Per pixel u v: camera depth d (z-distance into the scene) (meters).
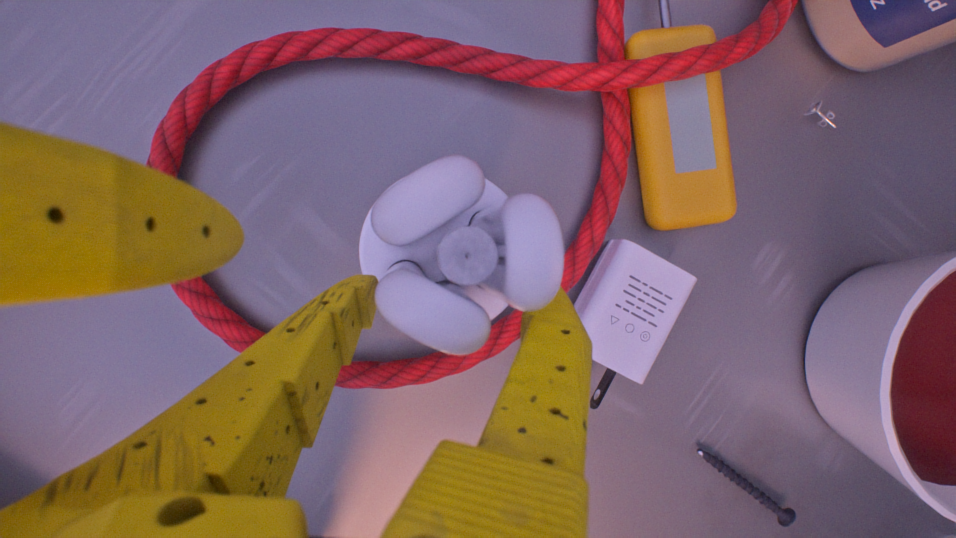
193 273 0.067
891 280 0.198
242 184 0.196
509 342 0.202
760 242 0.226
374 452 0.207
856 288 0.214
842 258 0.232
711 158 0.204
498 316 0.212
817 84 0.227
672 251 0.221
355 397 0.205
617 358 0.194
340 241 0.202
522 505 0.057
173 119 0.181
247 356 0.095
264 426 0.084
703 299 0.223
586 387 0.090
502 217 0.092
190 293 0.185
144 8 0.190
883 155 0.232
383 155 0.203
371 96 0.202
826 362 0.212
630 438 0.221
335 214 0.202
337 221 0.202
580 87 0.196
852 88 0.229
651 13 0.216
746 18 0.221
